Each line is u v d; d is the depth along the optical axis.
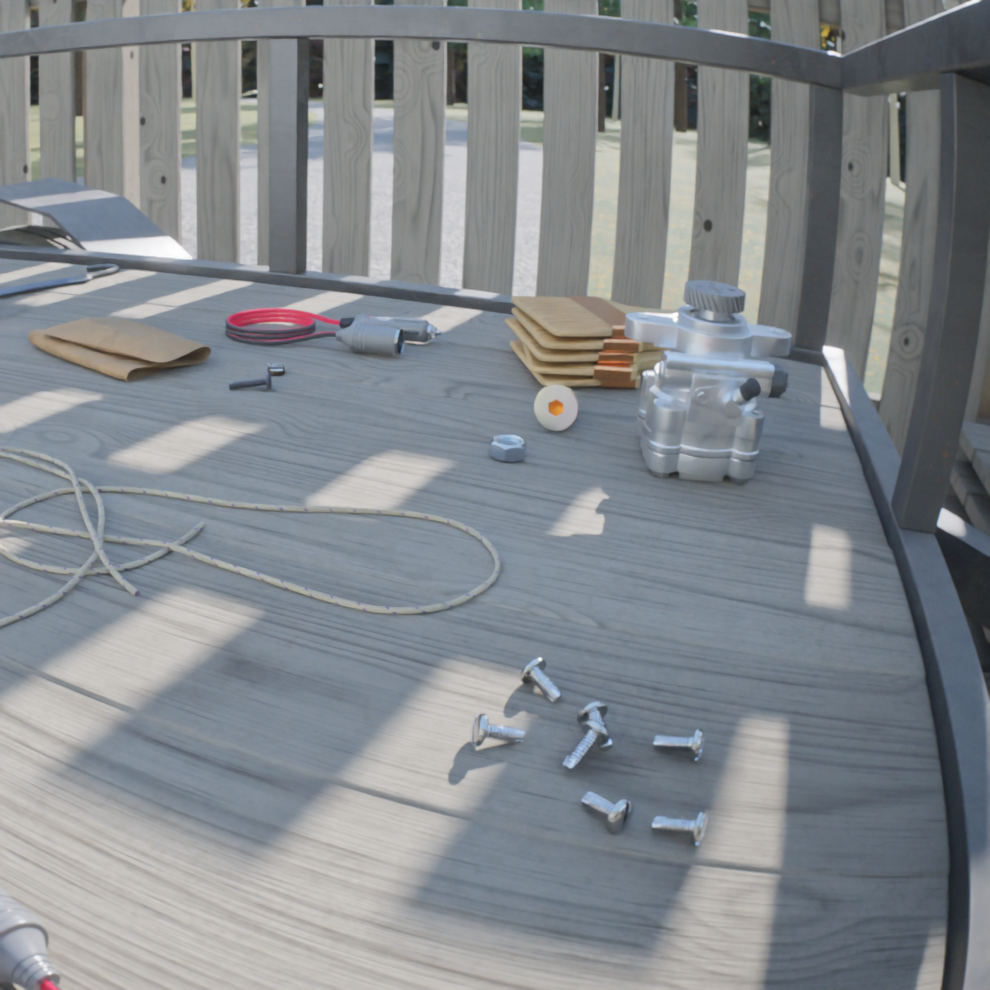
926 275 1.076
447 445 0.565
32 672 0.339
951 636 0.295
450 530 0.451
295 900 0.232
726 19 1.131
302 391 0.663
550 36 0.784
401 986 0.198
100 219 1.234
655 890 0.220
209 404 0.636
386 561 0.422
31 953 0.185
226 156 1.609
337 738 0.303
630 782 0.268
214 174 1.631
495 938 0.212
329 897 0.233
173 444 0.559
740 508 0.468
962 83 0.313
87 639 0.361
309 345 0.771
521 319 0.713
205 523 0.459
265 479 0.511
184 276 1.033
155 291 0.961
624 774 0.273
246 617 0.380
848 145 1.091
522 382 0.680
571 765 0.273
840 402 0.632
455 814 0.264
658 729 0.294
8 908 0.194
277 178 0.969
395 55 1.408
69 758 0.292
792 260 1.195
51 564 0.419
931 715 0.264
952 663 0.276
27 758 0.290
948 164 0.341
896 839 0.206
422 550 0.431
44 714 0.315
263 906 0.230
